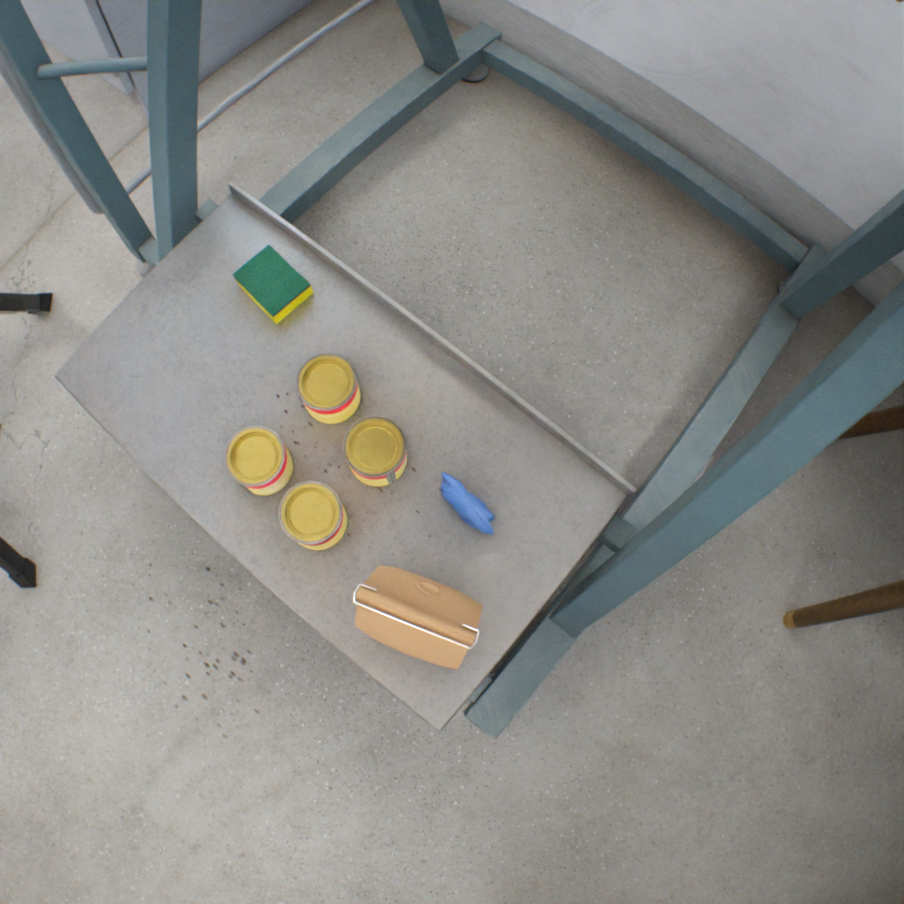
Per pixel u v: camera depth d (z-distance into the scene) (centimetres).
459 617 56.2
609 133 113.2
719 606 101.1
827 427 46.5
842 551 104.1
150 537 99.3
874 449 108.8
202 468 76.1
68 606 95.8
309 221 113.5
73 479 100.7
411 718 95.2
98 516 99.6
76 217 112.4
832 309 115.0
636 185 118.7
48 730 90.7
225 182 115.0
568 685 97.4
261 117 119.0
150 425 77.0
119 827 87.9
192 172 79.9
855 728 97.0
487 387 80.1
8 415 102.6
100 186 84.8
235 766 91.9
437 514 76.2
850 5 71.8
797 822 93.0
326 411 73.6
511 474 77.7
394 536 75.4
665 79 108.3
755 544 103.7
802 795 94.1
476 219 115.0
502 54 114.4
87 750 90.5
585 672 97.9
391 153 117.8
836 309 115.1
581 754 94.9
